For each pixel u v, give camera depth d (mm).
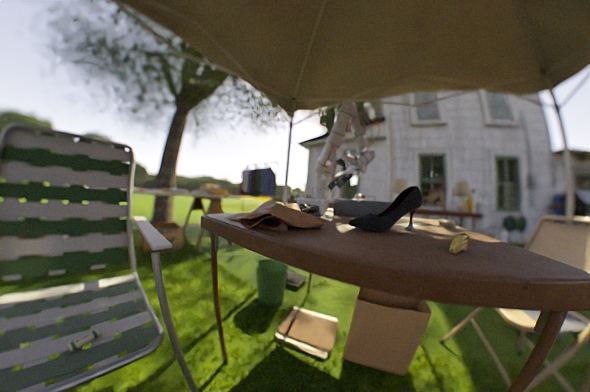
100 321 179
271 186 3584
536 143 1557
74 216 274
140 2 325
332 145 897
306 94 1493
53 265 184
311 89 1420
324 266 219
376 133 3912
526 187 1764
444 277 132
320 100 1440
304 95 1514
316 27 802
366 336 485
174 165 4552
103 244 352
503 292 88
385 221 370
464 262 147
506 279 89
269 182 3573
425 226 475
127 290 324
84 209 309
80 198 299
